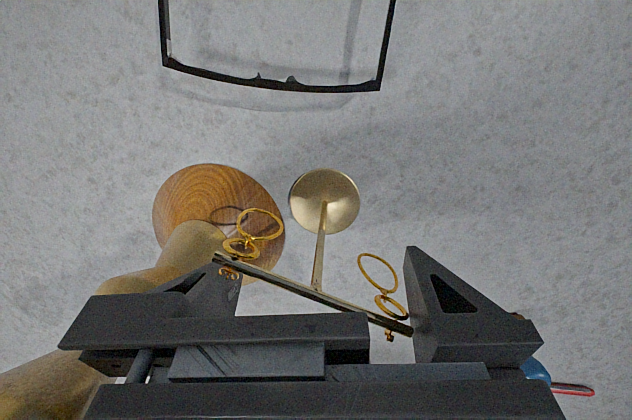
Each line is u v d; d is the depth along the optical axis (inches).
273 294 10.87
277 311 11.16
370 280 5.78
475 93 7.76
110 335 3.11
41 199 10.14
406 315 4.87
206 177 8.86
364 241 9.71
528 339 3.50
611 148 8.00
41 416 3.30
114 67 8.28
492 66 7.50
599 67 7.31
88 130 9.05
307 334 2.86
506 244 9.33
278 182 9.18
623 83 7.40
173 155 9.13
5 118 9.13
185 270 6.99
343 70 7.82
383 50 6.43
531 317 10.30
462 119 8.03
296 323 2.96
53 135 9.21
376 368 2.84
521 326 3.63
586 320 10.15
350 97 8.06
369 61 7.69
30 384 3.52
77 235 10.59
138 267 10.91
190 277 4.50
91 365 3.50
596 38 7.09
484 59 7.45
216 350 2.95
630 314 9.92
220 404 2.49
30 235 10.77
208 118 8.60
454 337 3.62
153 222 9.89
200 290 3.95
